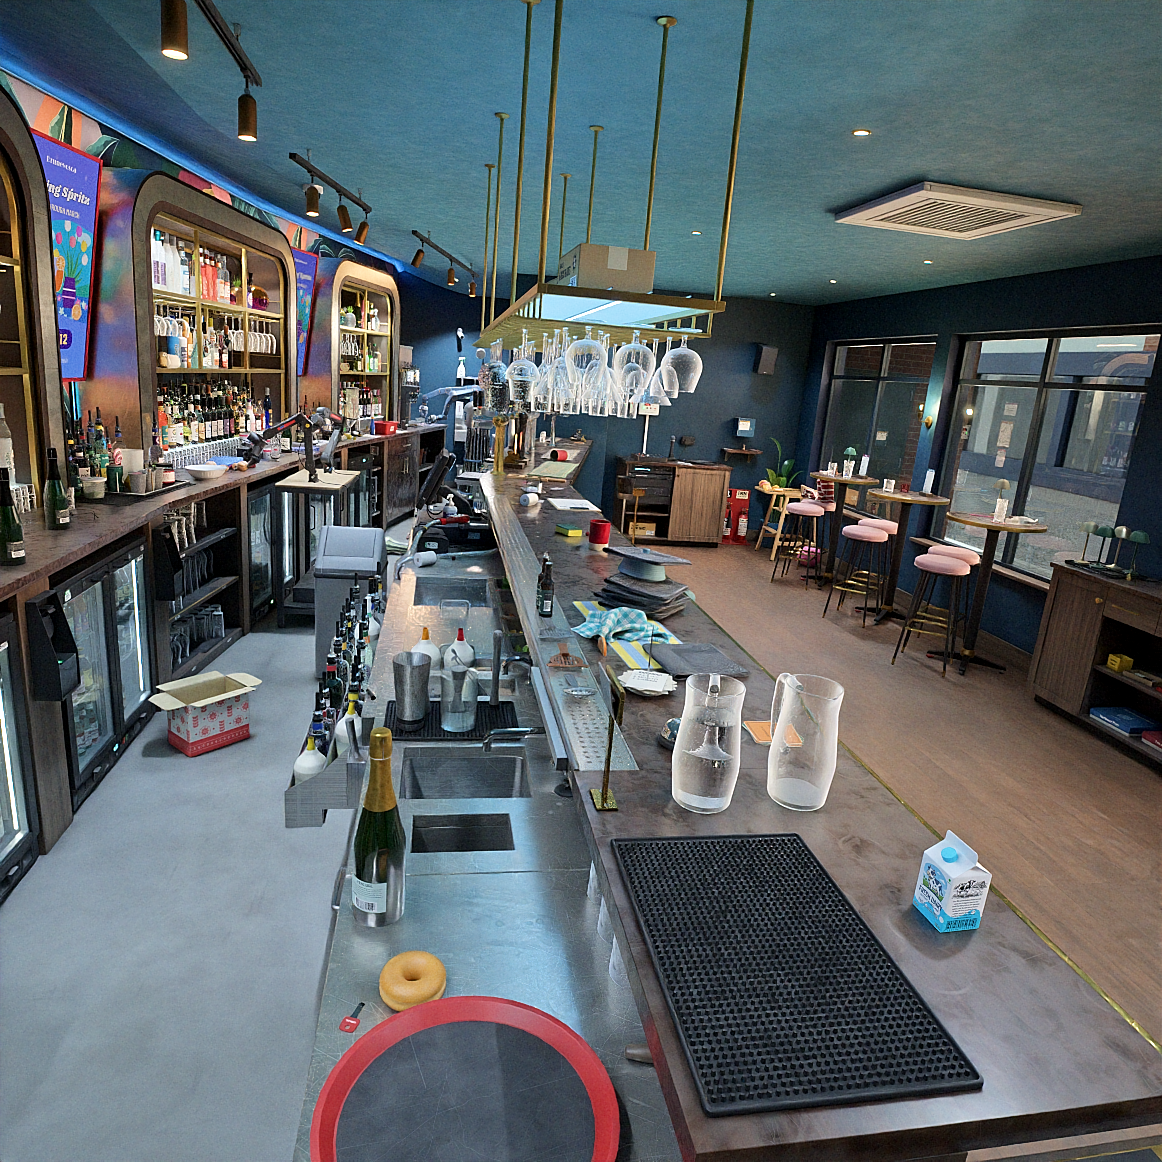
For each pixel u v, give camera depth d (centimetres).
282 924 245.9
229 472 479.3
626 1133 91.0
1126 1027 86.2
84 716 303.1
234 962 228.6
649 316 209.0
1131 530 461.0
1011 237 439.4
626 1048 100.7
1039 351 555.6
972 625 536.4
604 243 578.9
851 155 316.9
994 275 569.5
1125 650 441.8
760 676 186.3
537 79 262.5
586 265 176.5
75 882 256.0
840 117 274.4
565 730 149.2
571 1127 88.8
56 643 267.6
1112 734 425.3
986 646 579.9
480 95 282.4
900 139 291.8
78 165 368.8
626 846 113.3
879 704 464.0
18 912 240.0
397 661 186.7
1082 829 339.7
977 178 332.2
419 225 563.0
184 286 478.4
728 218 160.6
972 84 235.0
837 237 484.8
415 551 367.0
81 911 243.1
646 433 876.4
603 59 241.3
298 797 207.9
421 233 597.3
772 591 706.6
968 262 528.0
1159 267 446.0
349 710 227.2
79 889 252.9
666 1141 90.4
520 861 141.3
